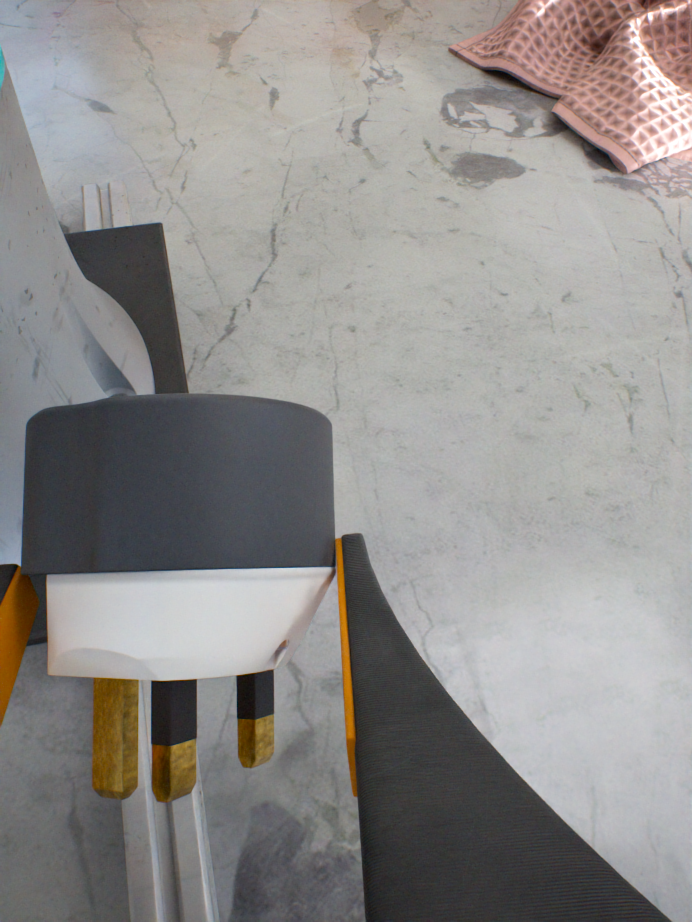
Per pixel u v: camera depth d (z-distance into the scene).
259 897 0.214
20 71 0.462
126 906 0.211
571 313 0.355
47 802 0.226
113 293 0.315
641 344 0.345
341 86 0.463
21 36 0.487
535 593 0.272
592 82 0.447
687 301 0.363
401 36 0.502
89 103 0.444
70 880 0.215
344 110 0.448
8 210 0.193
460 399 0.323
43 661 0.251
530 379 0.331
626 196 0.409
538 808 0.090
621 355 0.341
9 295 0.202
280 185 0.404
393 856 0.086
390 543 0.281
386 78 0.471
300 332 0.342
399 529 0.285
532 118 0.450
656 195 0.411
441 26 0.513
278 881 0.216
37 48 0.478
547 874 0.083
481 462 0.304
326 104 0.451
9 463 0.223
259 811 0.227
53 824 0.223
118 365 0.265
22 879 0.214
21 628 0.131
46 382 0.225
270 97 0.454
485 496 0.295
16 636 0.129
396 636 0.114
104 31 0.493
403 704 0.103
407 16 0.519
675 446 0.312
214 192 0.399
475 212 0.396
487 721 0.245
